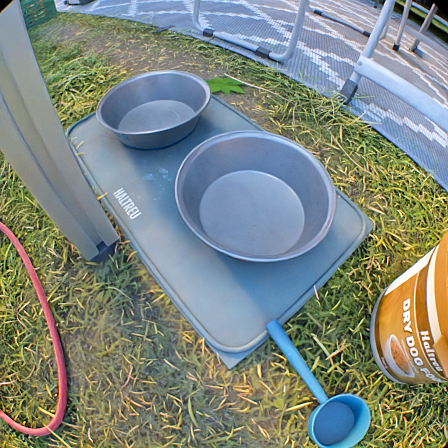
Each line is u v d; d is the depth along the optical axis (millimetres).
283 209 324
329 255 298
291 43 457
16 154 133
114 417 209
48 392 211
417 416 199
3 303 255
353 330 259
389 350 212
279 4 854
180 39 587
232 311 266
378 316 245
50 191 176
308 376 213
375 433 197
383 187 358
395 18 1231
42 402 204
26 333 241
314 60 540
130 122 398
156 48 558
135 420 210
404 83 366
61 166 169
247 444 201
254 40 585
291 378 237
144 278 284
